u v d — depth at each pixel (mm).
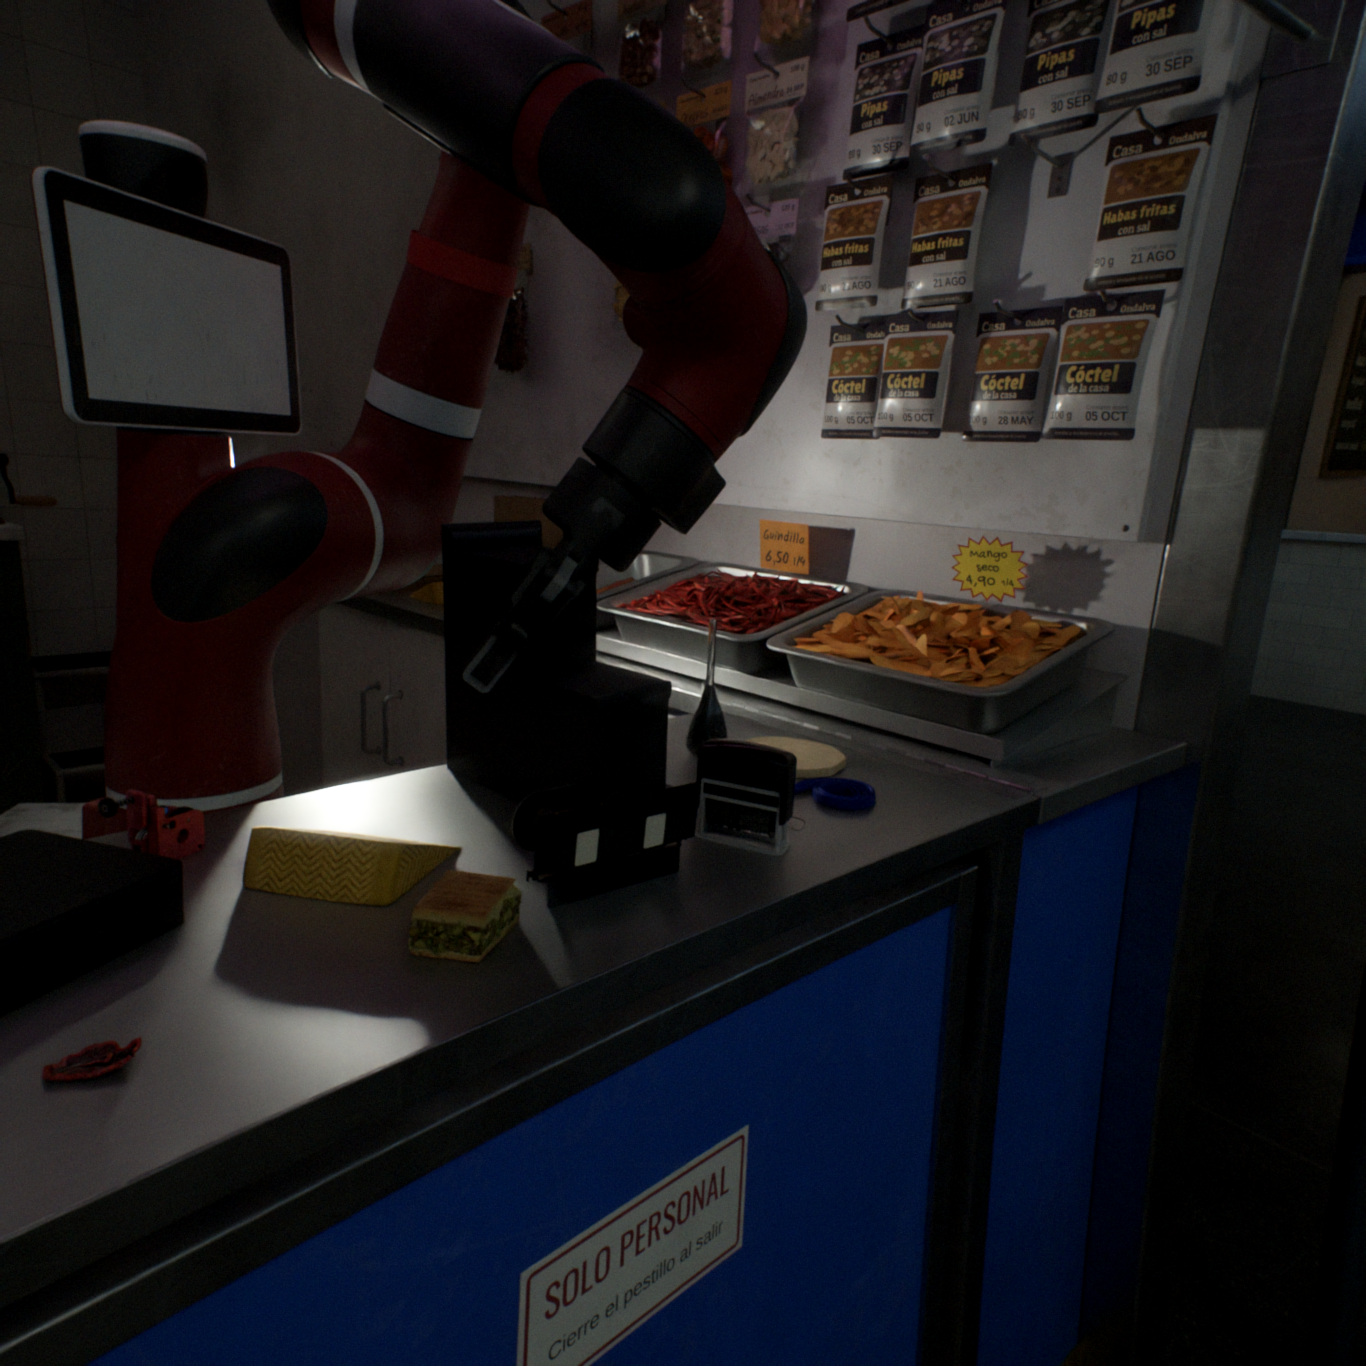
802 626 1314
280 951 636
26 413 3091
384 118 2278
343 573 896
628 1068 703
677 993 727
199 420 875
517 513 1902
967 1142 1048
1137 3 1090
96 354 777
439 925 628
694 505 748
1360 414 5936
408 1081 538
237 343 911
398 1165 577
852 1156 928
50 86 3015
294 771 3068
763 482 1593
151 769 882
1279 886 3143
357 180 2391
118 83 3115
